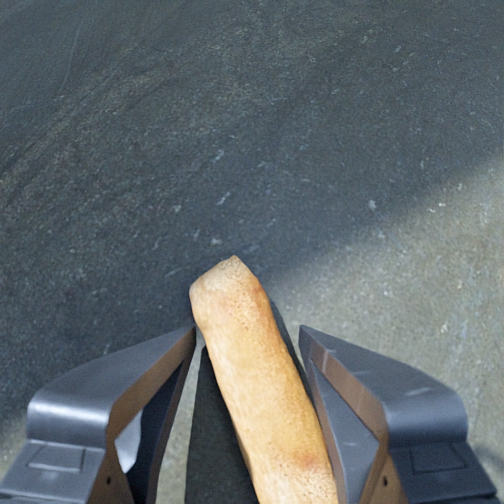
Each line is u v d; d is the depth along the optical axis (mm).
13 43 220
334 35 219
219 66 207
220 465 131
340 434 98
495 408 138
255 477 112
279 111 194
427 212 172
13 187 176
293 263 162
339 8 231
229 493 127
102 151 183
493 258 164
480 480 55
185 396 141
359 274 160
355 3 235
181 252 163
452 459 60
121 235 166
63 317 151
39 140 187
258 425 114
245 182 177
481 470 57
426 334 150
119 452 92
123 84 201
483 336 150
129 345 148
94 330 150
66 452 62
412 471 59
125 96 198
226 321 126
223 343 124
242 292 131
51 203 172
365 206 173
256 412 115
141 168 179
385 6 235
